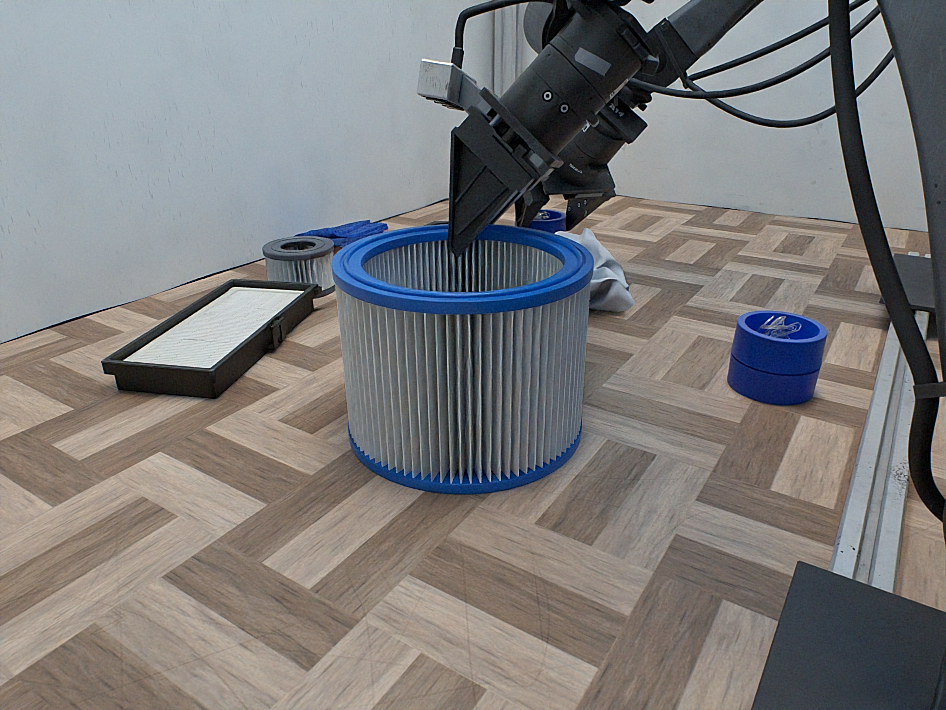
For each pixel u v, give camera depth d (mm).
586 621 359
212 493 462
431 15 1141
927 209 219
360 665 335
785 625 310
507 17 1263
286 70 913
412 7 1090
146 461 497
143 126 766
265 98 896
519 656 339
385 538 419
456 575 390
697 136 1198
